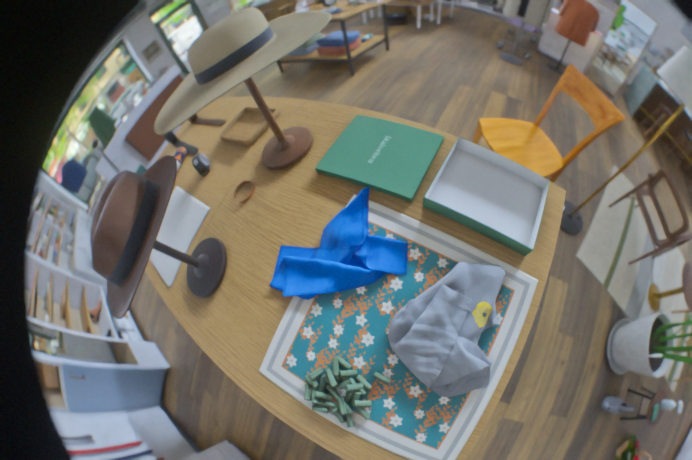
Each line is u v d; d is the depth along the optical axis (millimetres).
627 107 2000
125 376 718
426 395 389
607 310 1306
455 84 1840
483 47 2131
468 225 456
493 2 2346
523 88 1866
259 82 2037
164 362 1207
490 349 406
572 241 1430
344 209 463
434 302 397
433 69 1919
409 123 536
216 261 437
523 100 1802
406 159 486
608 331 1270
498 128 1120
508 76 1923
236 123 571
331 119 549
